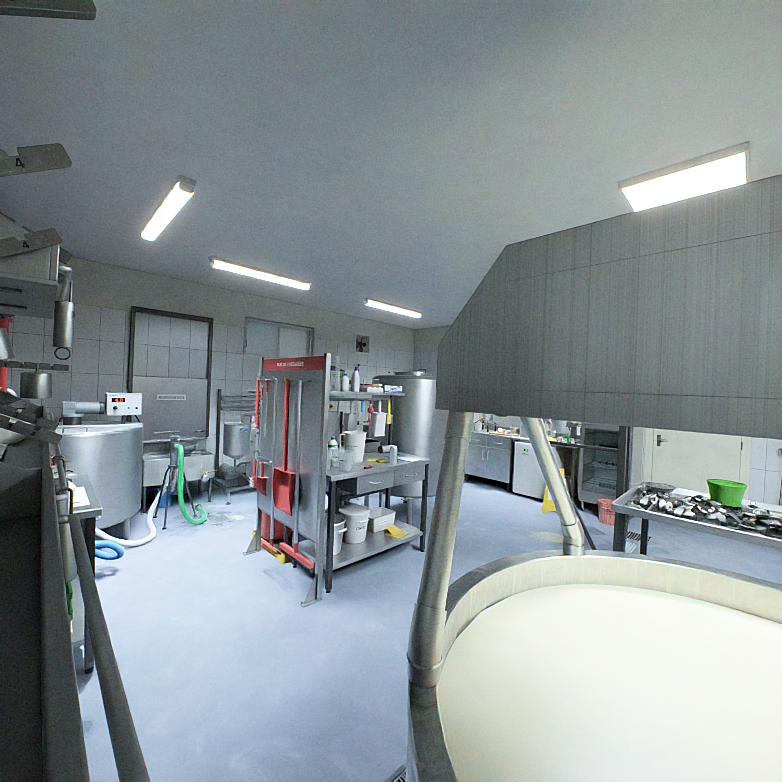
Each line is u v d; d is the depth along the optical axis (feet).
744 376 2.072
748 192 2.071
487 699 3.021
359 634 7.423
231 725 5.256
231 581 9.186
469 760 2.495
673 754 2.557
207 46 4.592
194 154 6.891
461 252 11.377
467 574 4.357
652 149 6.178
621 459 8.742
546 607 4.394
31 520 1.613
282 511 9.826
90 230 10.660
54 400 12.892
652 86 4.895
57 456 2.651
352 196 8.271
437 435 13.289
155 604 8.055
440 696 3.037
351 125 5.980
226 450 15.435
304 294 17.552
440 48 4.520
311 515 8.800
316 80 5.092
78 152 6.888
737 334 2.098
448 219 9.201
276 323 19.129
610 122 5.619
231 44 4.558
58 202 8.945
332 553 8.900
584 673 3.340
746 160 6.076
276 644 7.014
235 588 8.880
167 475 13.922
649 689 3.161
